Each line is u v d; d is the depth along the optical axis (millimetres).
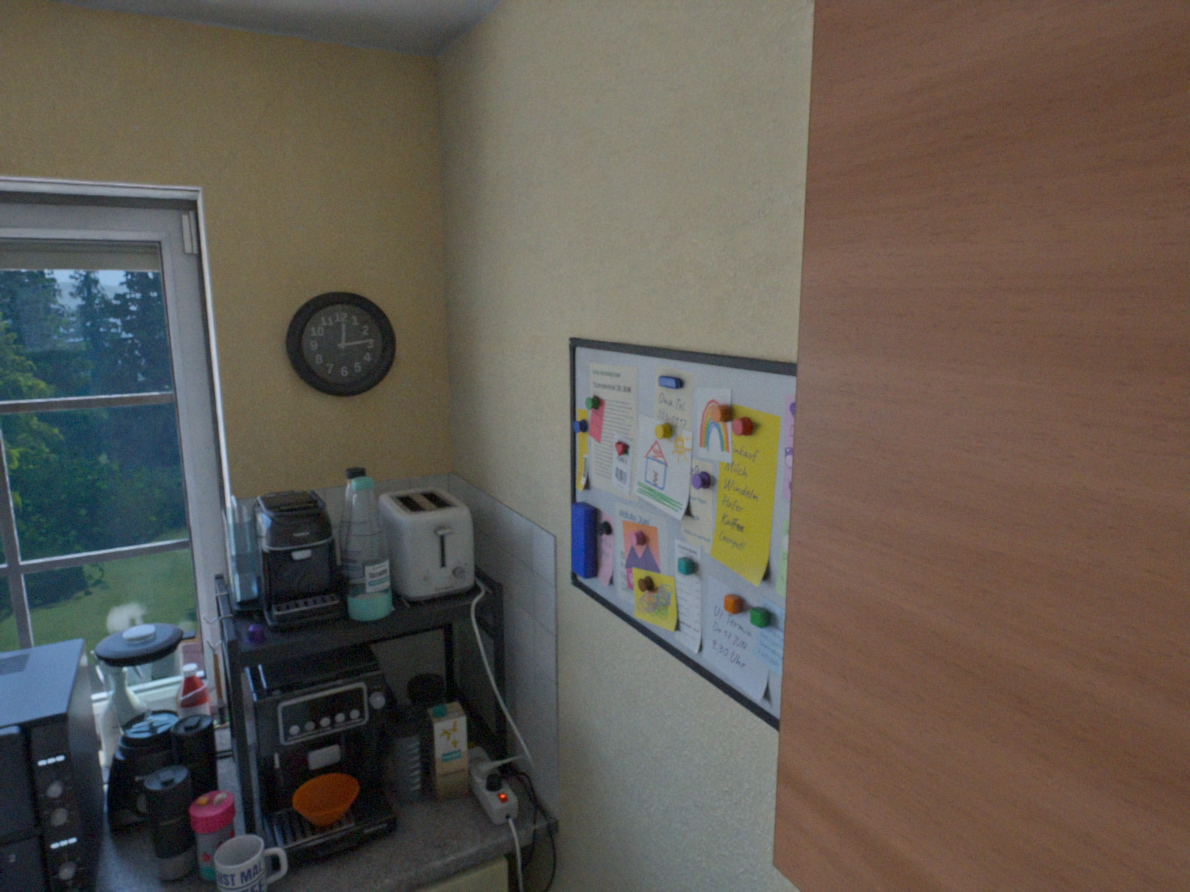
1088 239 276
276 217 1680
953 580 338
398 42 1700
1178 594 261
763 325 897
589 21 1175
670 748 1167
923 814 364
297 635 1464
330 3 1468
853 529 386
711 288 975
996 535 318
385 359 1806
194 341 1806
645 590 1142
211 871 1407
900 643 367
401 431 1897
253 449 1735
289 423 1764
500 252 1565
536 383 1470
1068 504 291
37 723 1272
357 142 1737
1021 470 306
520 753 1734
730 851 1055
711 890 1105
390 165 1780
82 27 1460
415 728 1597
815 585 413
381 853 1490
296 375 1754
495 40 1487
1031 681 311
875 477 371
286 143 1665
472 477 1860
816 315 394
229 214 1634
